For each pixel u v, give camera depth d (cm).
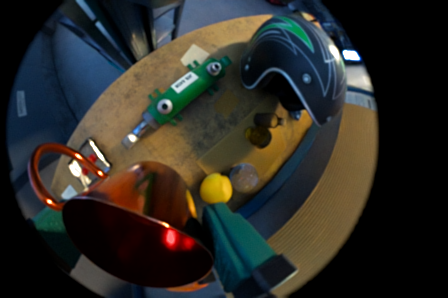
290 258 5.1
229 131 30.4
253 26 24.1
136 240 7.8
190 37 22.6
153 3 9.2
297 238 7.3
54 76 57.2
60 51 52.0
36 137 27.7
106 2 8.1
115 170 26.4
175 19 51.5
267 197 33.2
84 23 9.9
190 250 6.2
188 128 28.0
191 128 28.1
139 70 22.5
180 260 5.6
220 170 32.6
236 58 26.1
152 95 24.5
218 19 93.3
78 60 70.9
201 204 34.6
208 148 30.2
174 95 19.8
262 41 14.0
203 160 30.6
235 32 24.0
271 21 10.6
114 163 26.0
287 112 34.1
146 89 23.9
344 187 5.1
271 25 10.8
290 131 36.6
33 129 25.1
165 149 28.0
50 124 47.1
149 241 8.3
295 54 9.4
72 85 77.3
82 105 87.5
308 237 5.8
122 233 7.6
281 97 28.2
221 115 28.9
